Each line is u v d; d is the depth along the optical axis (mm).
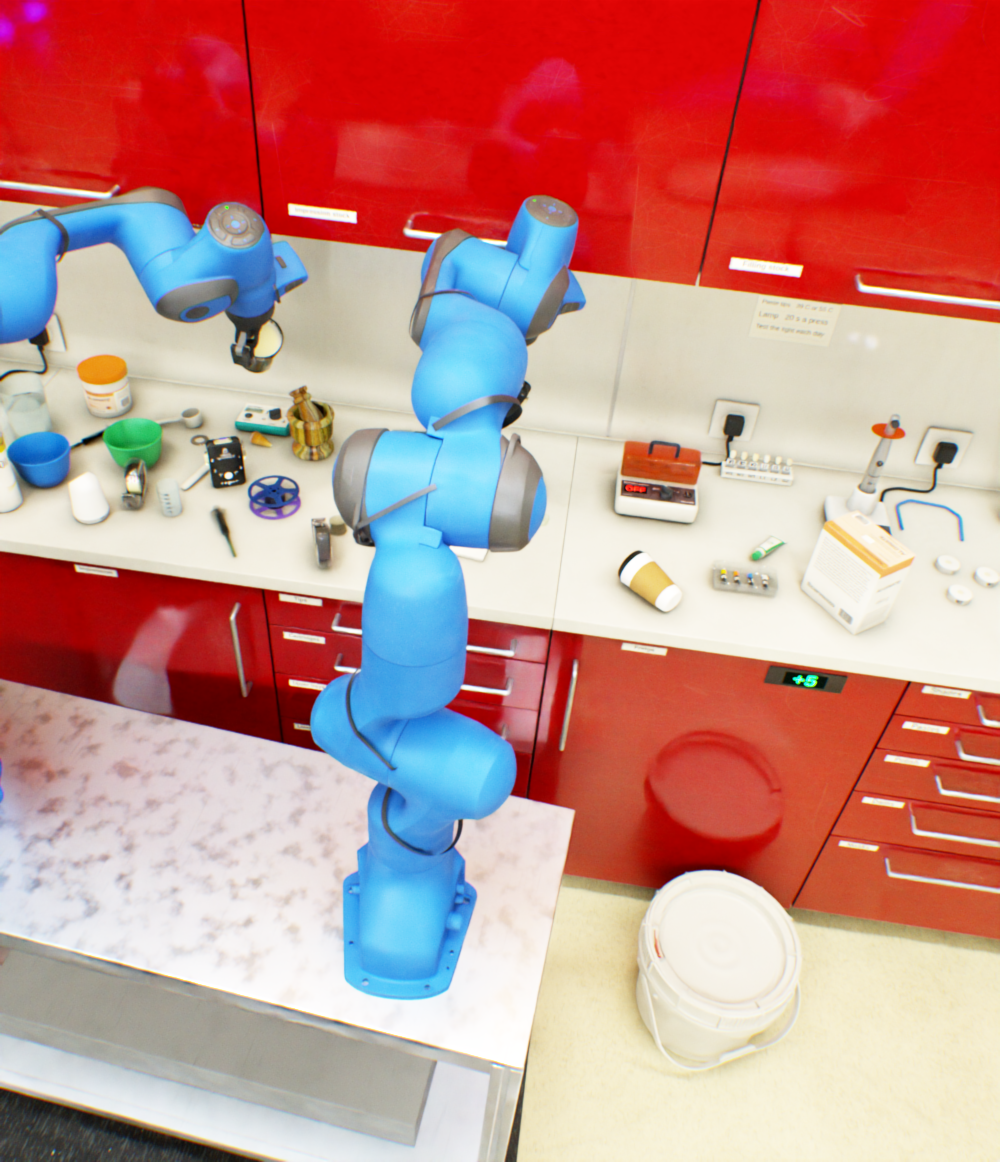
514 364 1031
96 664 1913
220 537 1739
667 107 1295
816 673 1667
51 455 1836
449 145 1365
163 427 1969
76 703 1595
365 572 1698
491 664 1763
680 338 1872
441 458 969
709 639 1635
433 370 977
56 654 1909
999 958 2222
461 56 1287
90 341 2053
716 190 1380
